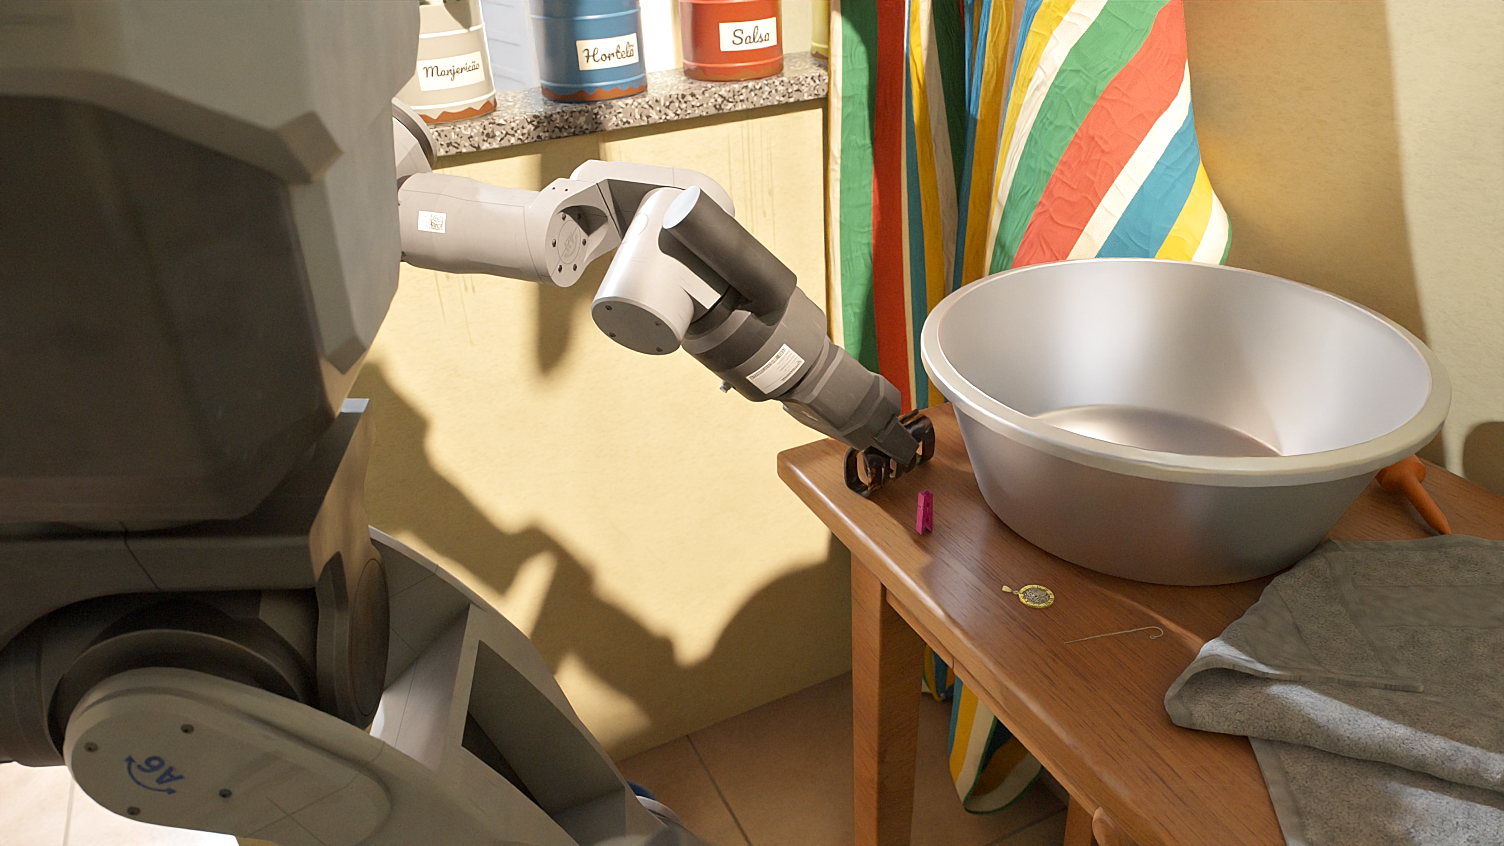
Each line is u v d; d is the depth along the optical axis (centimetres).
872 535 77.7
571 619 144.0
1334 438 78.8
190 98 28.5
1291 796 54.8
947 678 152.6
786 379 72.9
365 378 116.2
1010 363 89.4
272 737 45.7
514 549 134.9
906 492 82.6
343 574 48.7
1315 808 54.0
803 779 155.3
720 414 140.2
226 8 28.6
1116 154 91.3
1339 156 87.1
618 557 143.0
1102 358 91.7
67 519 39.7
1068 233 94.1
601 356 128.2
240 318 35.2
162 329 33.2
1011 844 143.7
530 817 54.4
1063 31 90.9
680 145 120.8
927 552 75.5
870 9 121.1
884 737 97.6
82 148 29.0
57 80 27.1
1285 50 89.2
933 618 70.5
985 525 78.2
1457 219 79.7
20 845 151.2
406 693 60.9
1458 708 58.1
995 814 148.2
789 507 153.1
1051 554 74.7
